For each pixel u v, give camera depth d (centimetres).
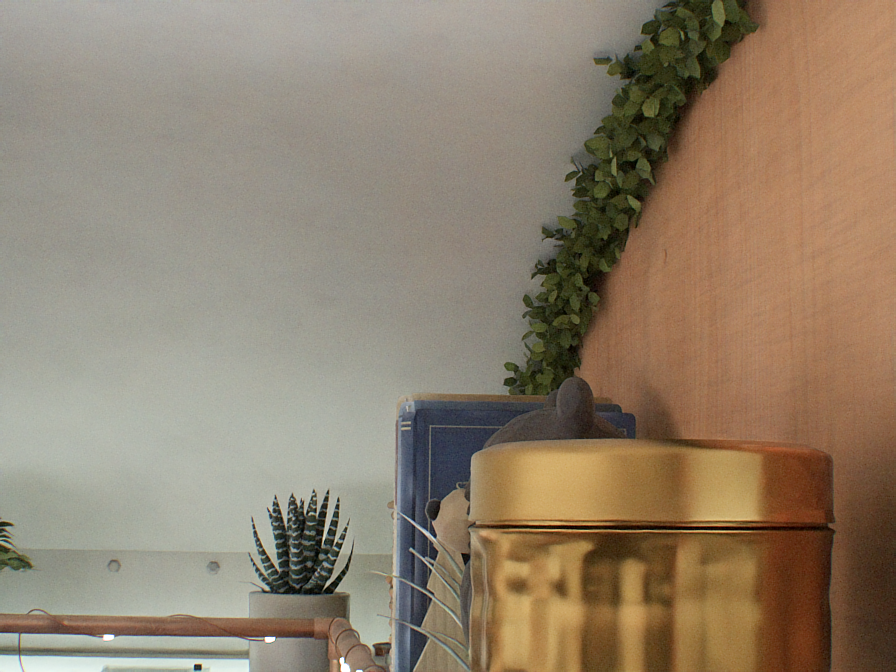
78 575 124.5
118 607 124.6
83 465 123.2
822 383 61.6
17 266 105.6
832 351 60.6
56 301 109.6
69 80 85.0
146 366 116.6
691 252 82.4
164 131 90.7
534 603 48.2
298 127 90.6
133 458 123.2
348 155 93.9
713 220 78.2
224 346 115.1
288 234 102.9
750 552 47.0
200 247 104.1
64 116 88.8
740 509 47.0
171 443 122.6
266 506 125.7
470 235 103.6
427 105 88.4
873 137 56.6
